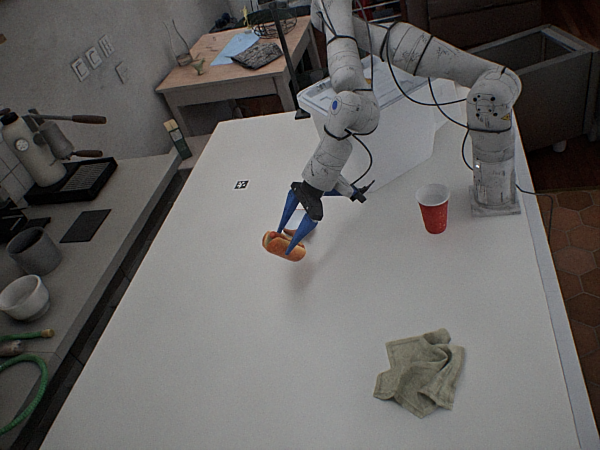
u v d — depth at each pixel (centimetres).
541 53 264.3
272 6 155.1
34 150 168.9
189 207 156.0
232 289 123.7
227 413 98.1
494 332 96.1
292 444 89.9
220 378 104.7
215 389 103.0
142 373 111.2
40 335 125.0
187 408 101.3
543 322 95.0
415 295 107.7
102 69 236.6
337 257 122.5
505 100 99.0
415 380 90.8
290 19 305.5
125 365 114.3
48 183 176.5
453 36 364.6
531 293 100.5
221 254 134.9
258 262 128.6
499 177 112.4
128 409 104.9
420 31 105.9
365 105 96.3
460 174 133.9
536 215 116.2
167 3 296.0
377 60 144.0
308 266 122.8
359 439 87.4
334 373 98.6
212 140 185.4
